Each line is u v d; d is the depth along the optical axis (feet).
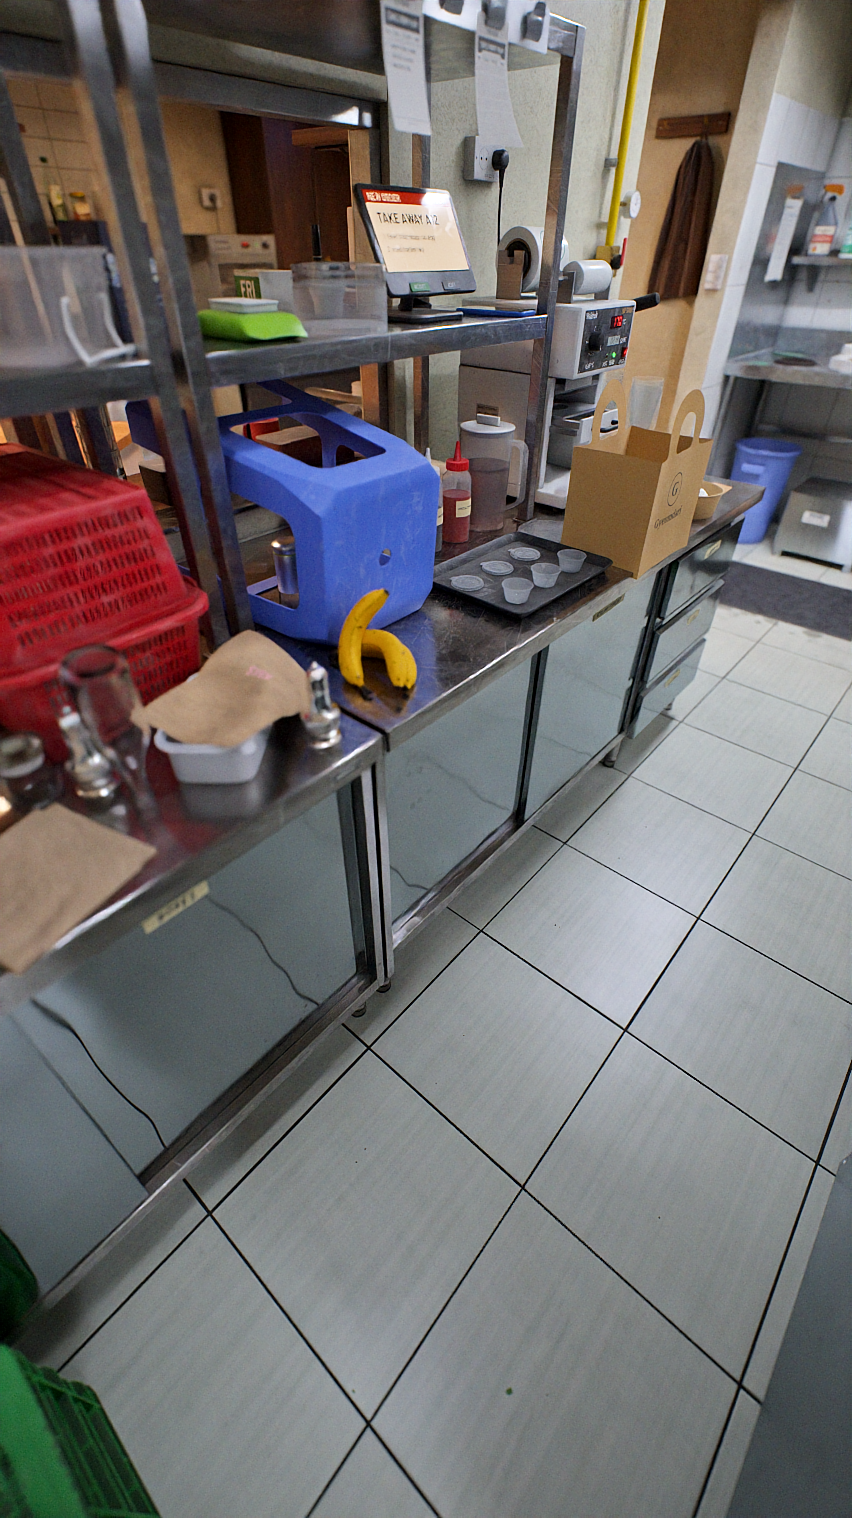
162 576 2.826
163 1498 2.894
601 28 5.480
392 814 3.887
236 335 3.054
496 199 5.393
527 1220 3.727
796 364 10.358
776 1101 4.257
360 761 2.941
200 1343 3.300
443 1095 4.267
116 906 2.220
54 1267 2.974
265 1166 3.931
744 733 7.446
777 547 11.560
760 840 6.116
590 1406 3.135
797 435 11.940
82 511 2.504
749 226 9.027
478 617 3.940
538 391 4.671
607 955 5.115
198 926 2.840
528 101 5.220
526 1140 4.058
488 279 5.702
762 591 10.443
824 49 8.553
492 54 3.203
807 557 11.636
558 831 6.183
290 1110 4.185
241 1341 3.308
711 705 7.890
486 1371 3.229
